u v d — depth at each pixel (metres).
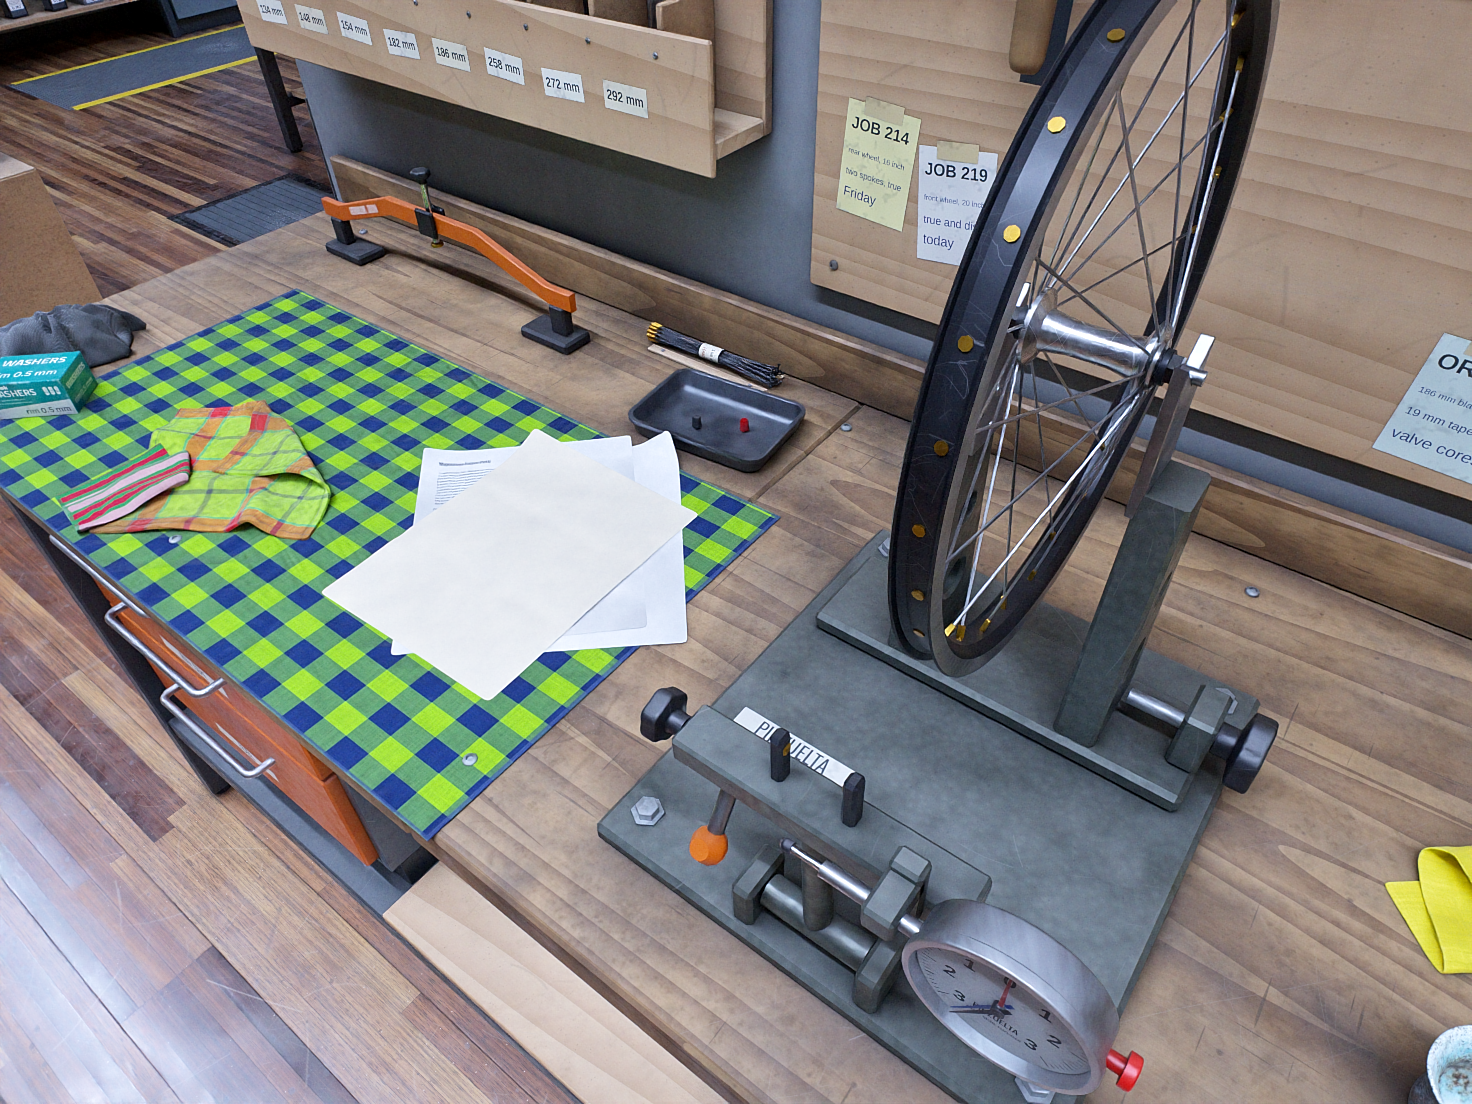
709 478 0.970
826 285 1.007
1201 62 0.687
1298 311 0.740
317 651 0.805
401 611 0.836
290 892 1.566
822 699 0.740
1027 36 0.709
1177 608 0.827
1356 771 0.704
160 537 0.915
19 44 5.178
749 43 0.903
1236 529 0.867
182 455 0.992
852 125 0.884
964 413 0.395
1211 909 0.628
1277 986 0.591
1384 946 0.608
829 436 1.022
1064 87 0.377
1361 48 0.628
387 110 1.328
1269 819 0.676
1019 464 0.978
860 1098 0.549
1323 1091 0.548
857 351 1.023
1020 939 0.353
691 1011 0.586
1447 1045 0.513
